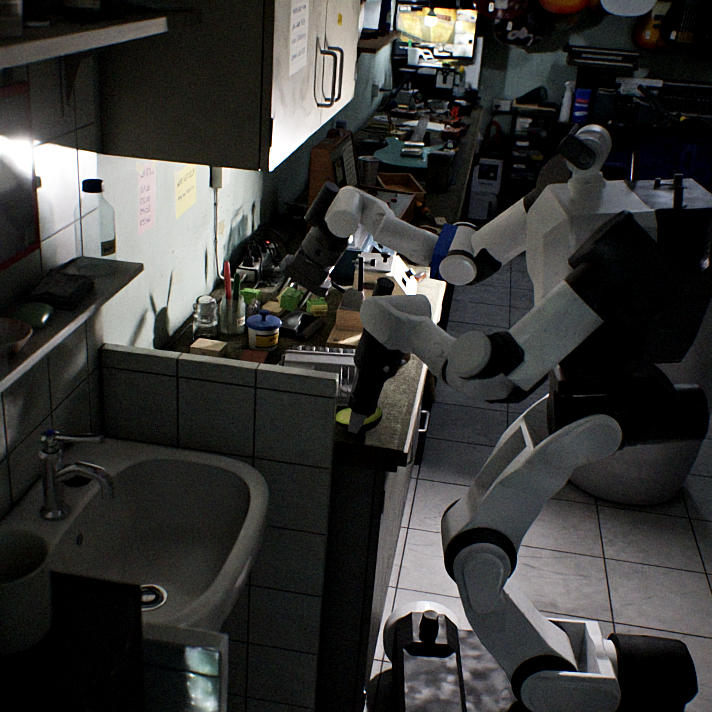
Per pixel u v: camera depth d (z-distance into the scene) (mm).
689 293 1565
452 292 4980
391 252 2778
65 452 1660
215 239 2469
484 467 1873
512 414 3722
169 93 1623
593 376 1676
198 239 2332
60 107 1487
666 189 1616
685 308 1576
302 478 1803
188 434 1807
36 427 1553
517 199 5962
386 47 5531
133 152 1677
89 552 1544
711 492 3275
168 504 1692
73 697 773
